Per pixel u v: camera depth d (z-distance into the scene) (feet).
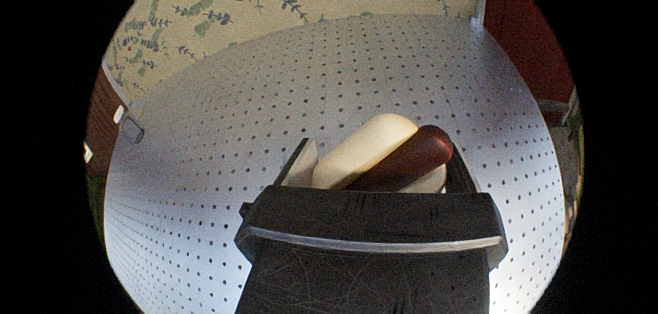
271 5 1.258
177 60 1.522
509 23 1.407
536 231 0.531
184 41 1.360
